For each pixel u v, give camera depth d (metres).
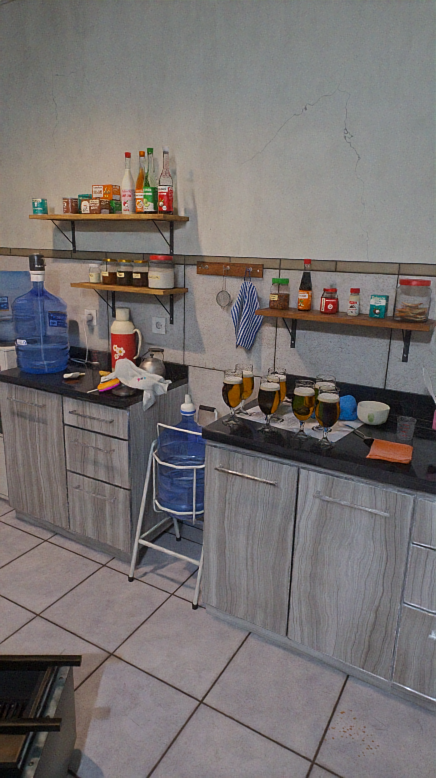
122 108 2.449
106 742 1.599
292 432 1.867
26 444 2.618
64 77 2.579
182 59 2.241
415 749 1.604
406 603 1.661
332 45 1.929
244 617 2.010
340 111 1.965
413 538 1.592
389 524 1.621
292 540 1.818
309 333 2.224
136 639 2.010
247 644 1.999
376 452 1.668
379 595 1.694
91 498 2.458
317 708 1.733
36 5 2.568
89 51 2.471
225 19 2.109
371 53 1.870
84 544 2.623
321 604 1.816
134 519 2.384
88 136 2.585
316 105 2.004
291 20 1.982
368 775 1.522
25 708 1.418
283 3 1.984
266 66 2.067
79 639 2.003
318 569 1.790
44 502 2.649
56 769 1.360
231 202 2.273
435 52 1.772
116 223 2.617
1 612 2.139
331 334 2.176
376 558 1.670
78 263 2.808
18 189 2.911
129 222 2.575
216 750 1.582
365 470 1.600
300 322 2.234
